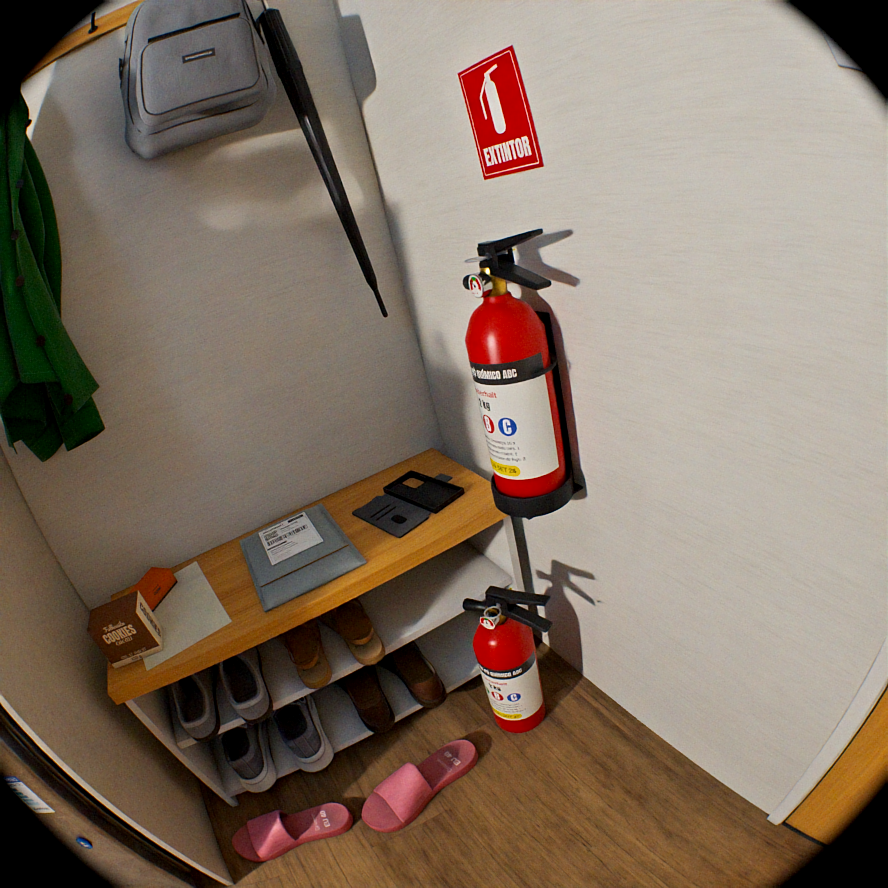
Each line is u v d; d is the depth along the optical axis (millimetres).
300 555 856
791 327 381
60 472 791
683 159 401
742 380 456
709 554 585
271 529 952
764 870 453
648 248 493
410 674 1057
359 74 822
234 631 744
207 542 985
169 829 602
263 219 871
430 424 1175
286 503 1053
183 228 801
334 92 850
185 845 608
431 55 627
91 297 747
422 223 877
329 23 783
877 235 261
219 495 975
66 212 668
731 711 626
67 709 551
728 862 518
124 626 677
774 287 381
